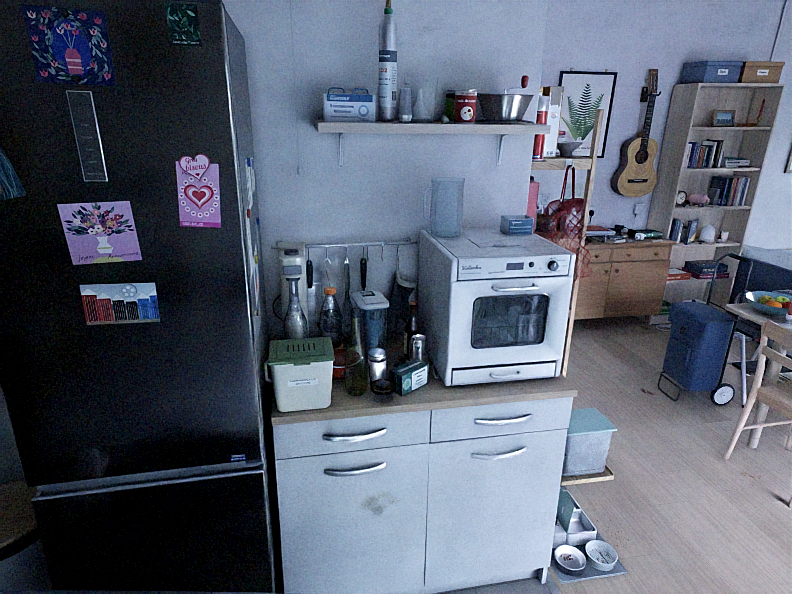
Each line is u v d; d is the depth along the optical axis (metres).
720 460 2.889
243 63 1.611
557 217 2.272
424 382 1.778
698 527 2.422
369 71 1.840
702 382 3.344
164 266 1.275
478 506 1.889
